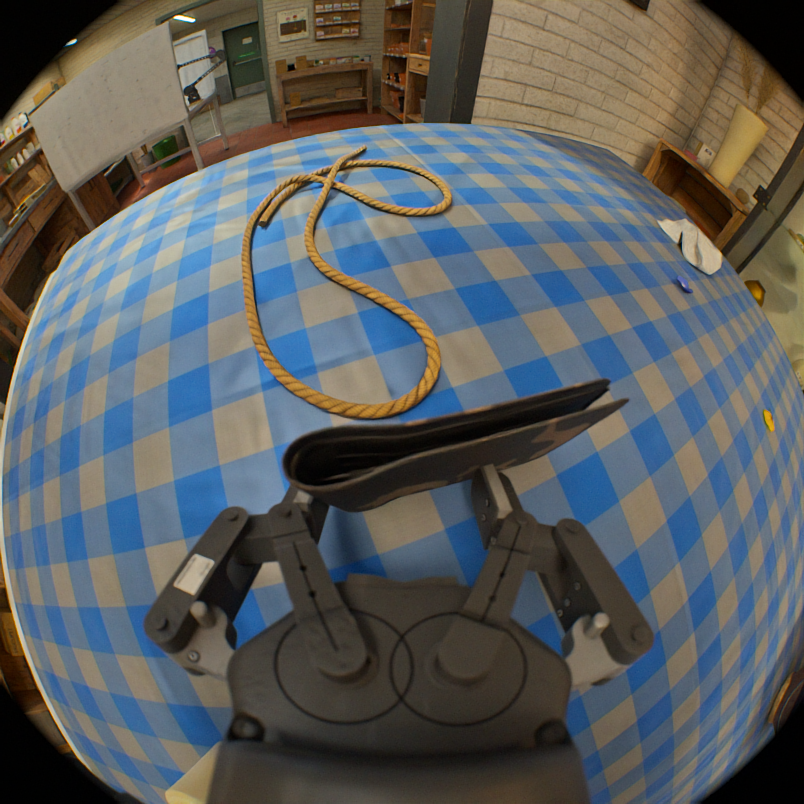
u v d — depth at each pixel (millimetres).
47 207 759
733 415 209
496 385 201
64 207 1019
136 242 261
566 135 617
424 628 63
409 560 155
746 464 187
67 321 209
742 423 206
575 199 331
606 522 167
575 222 301
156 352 197
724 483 178
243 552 91
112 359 192
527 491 174
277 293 223
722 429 201
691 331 249
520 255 259
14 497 118
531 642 57
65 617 92
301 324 212
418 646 58
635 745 82
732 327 271
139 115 786
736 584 137
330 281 230
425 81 1757
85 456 155
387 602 70
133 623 113
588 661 52
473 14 258
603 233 300
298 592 64
